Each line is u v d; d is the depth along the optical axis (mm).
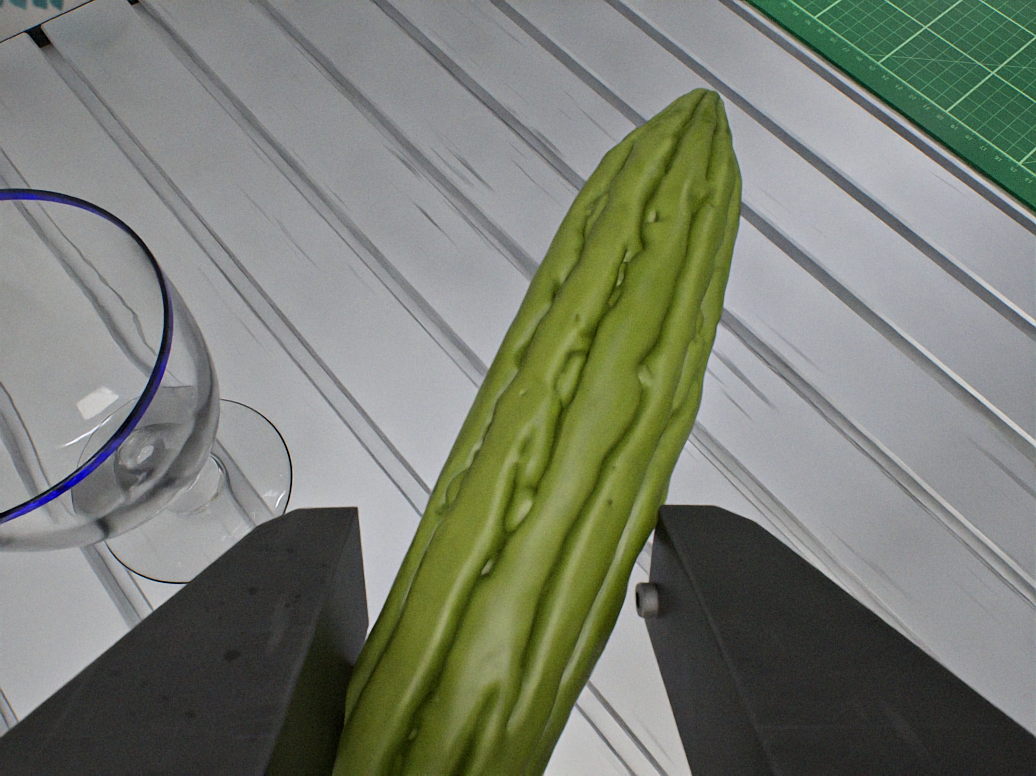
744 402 313
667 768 252
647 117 380
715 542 100
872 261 347
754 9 417
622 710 260
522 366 105
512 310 327
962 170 376
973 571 286
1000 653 274
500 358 111
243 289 339
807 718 71
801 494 296
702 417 309
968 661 272
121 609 267
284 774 71
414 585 98
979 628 277
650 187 118
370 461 294
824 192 363
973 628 277
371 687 95
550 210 351
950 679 76
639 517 102
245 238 336
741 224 353
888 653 80
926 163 374
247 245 335
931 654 273
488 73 387
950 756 67
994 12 422
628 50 399
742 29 410
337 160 358
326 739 88
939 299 339
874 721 71
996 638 276
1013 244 355
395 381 309
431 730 89
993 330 334
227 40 388
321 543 100
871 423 311
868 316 341
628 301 105
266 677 76
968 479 302
